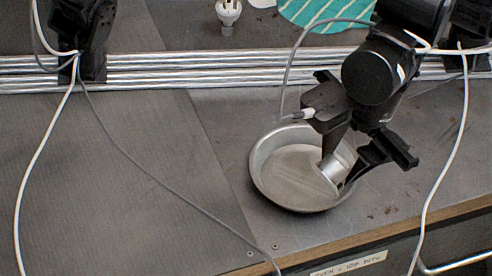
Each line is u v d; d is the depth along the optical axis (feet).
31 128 4.506
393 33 3.419
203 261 4.095
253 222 4.237
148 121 4.571
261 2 5.127
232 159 4.453
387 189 4.391
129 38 4.913
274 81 4.737
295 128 4.443
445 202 4.362
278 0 5.077
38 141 4.460
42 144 4.423
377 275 4.715
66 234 4.146
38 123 4.528
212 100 4.677
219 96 4.696
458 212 4.440
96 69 4.587
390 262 4.662
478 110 4.728
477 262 6.716
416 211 4.322
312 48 4.838
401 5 3.407
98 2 4.333
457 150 4.560
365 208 4.317
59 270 4.032
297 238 4.196
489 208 4.671
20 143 4.447
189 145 4.490
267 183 4.323
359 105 3.627
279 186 4.316
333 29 5.023
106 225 4.184
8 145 4.436
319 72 3.900
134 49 4.866
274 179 4.339
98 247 4.113
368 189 4.386
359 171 3.804
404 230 4.377
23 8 5.008
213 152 4.474
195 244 4.146
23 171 4.344
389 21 3.490
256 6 5.105
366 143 4.557
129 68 4.752
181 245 4.142
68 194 4.277
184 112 4.616
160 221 4.214
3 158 4.387
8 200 4.242
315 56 4.809
